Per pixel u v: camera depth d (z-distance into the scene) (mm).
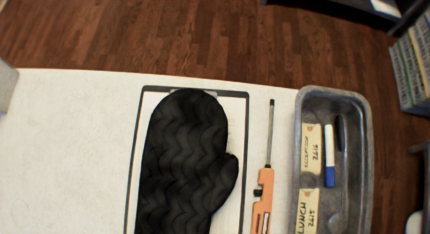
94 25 1437
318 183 425
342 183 400
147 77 494
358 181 392
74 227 399
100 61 1348
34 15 1511
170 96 415
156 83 490
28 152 444
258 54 1352
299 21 1434
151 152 390
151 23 1426
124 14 1457
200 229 362
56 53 1379
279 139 454
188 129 397
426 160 968
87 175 432
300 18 1442
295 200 359
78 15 1475
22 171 430
